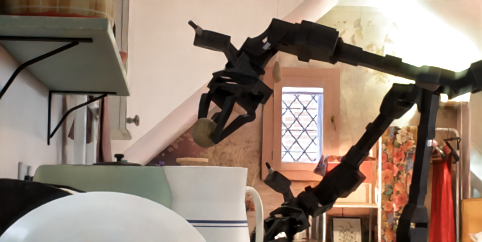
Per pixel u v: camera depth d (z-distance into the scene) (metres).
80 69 2.147
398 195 7.751
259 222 1.540
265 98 1.631
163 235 0.879
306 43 1.668
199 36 1.650
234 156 8.002
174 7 4.966
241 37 4.978
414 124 8.115
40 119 2.427
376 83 8.118
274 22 1.695
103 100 2.965
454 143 8.126
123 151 4.901
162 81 4.937
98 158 2.897
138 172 1.648
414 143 7.814
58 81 2.376
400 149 7.800
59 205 0.891
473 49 7.615
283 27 1.696
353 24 8.138
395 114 2.273
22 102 2.118
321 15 7.907
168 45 4.951
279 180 2.291
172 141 7.857
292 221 2.262
